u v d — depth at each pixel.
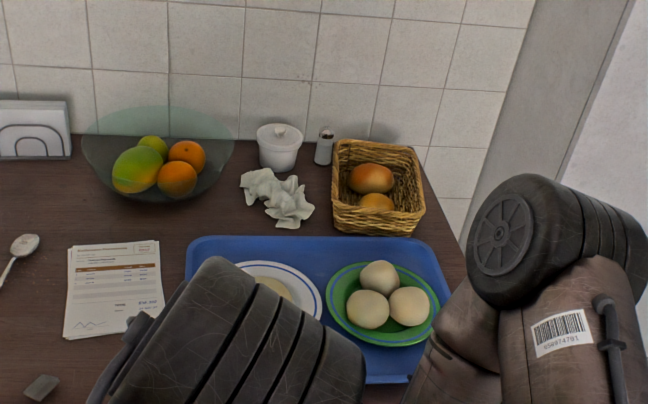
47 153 1.242
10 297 0.950
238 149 1.370
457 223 1.642
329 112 1.396
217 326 0.248
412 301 0.973
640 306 1.459
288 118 1.391
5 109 1.179
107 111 1.322
